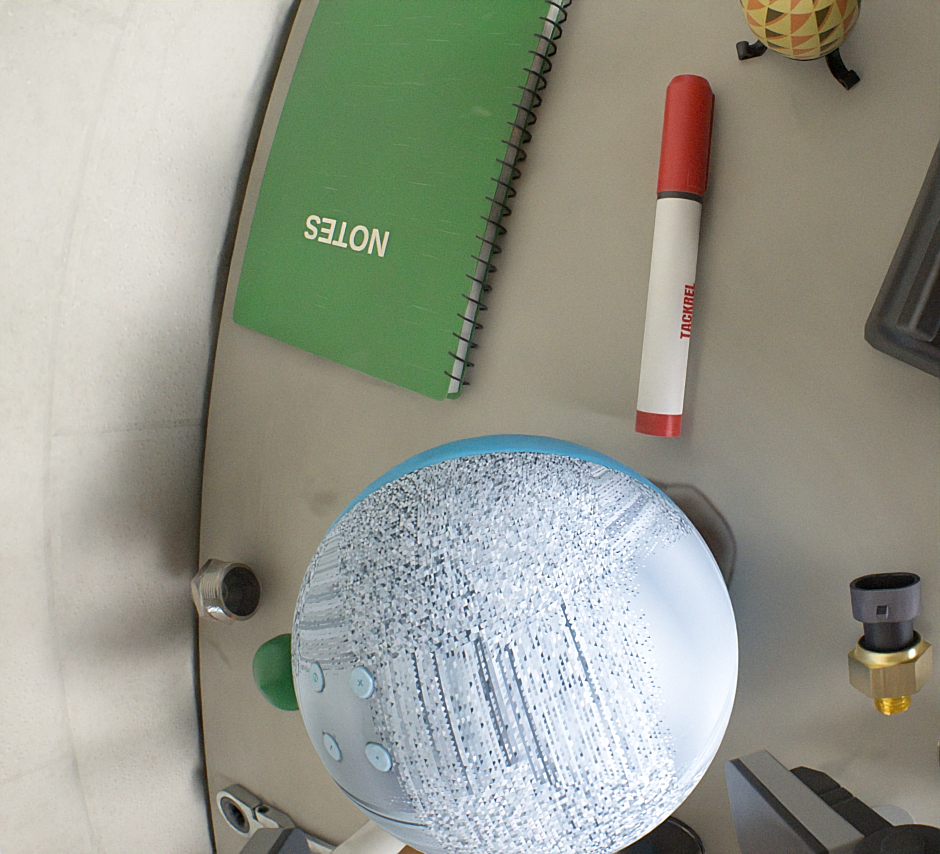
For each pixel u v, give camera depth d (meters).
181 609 0.326
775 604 0.232
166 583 0.314
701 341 0.243
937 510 0.216
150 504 0.300
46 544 0.235
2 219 0.195
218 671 0.324
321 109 0.290
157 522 0.306
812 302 0.232
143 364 0.286
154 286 0.285
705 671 0.155
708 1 0.246
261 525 0.310
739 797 0.089
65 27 0.199
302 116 0.294
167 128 0.270
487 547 0.146
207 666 0.327
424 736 0.124
